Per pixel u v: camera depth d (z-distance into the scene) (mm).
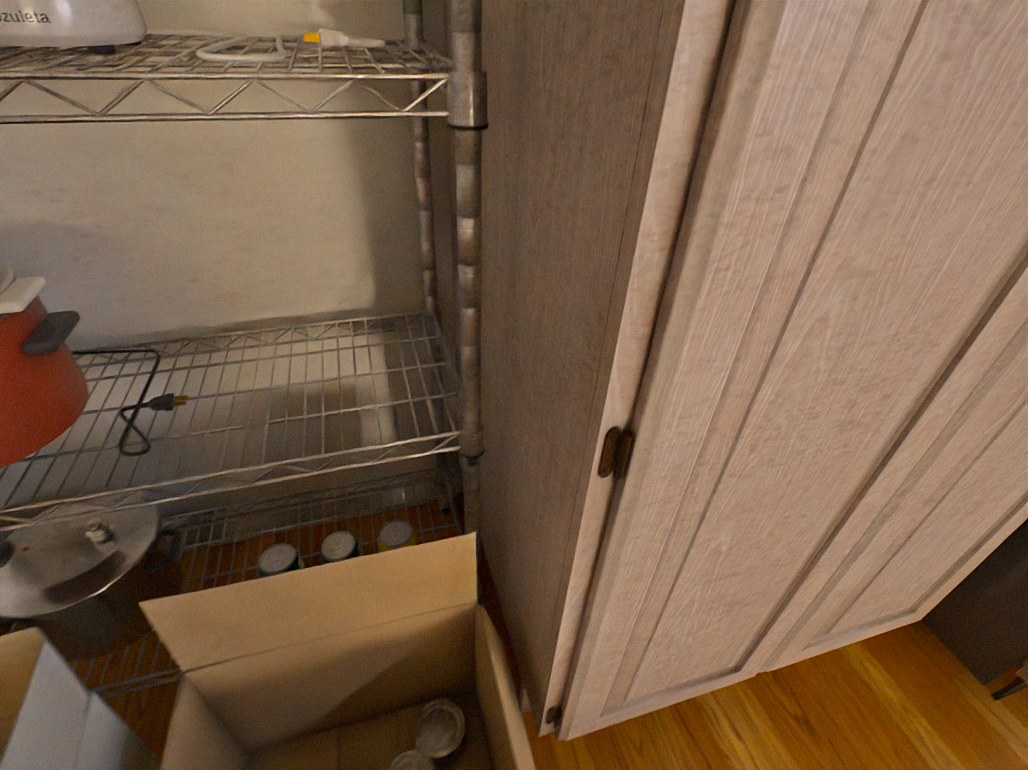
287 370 975
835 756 893
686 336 336
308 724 860
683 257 307
